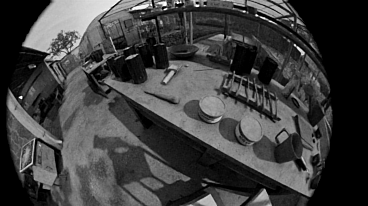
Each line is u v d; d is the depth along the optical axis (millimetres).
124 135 1274
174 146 1104
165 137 1185
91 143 1252
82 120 1608
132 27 4072
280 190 249
